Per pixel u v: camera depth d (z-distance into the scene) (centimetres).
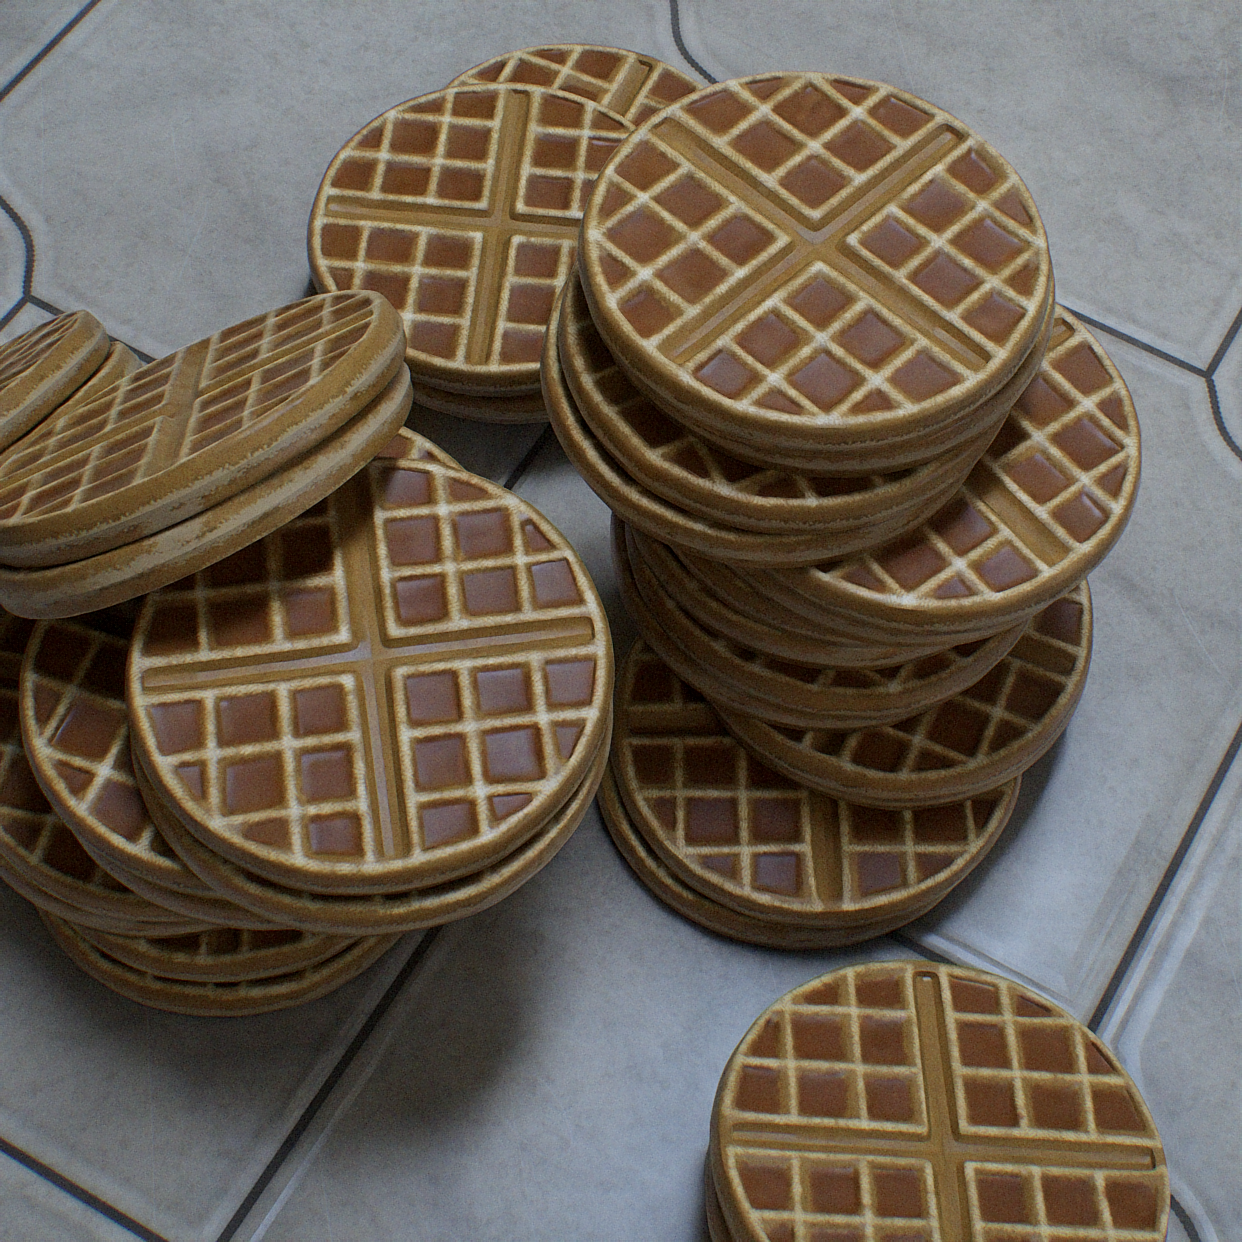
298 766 91.4
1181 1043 106.5
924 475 94.9
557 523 119.2
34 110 131.6
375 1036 104.9
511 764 92.0
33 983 105.5
